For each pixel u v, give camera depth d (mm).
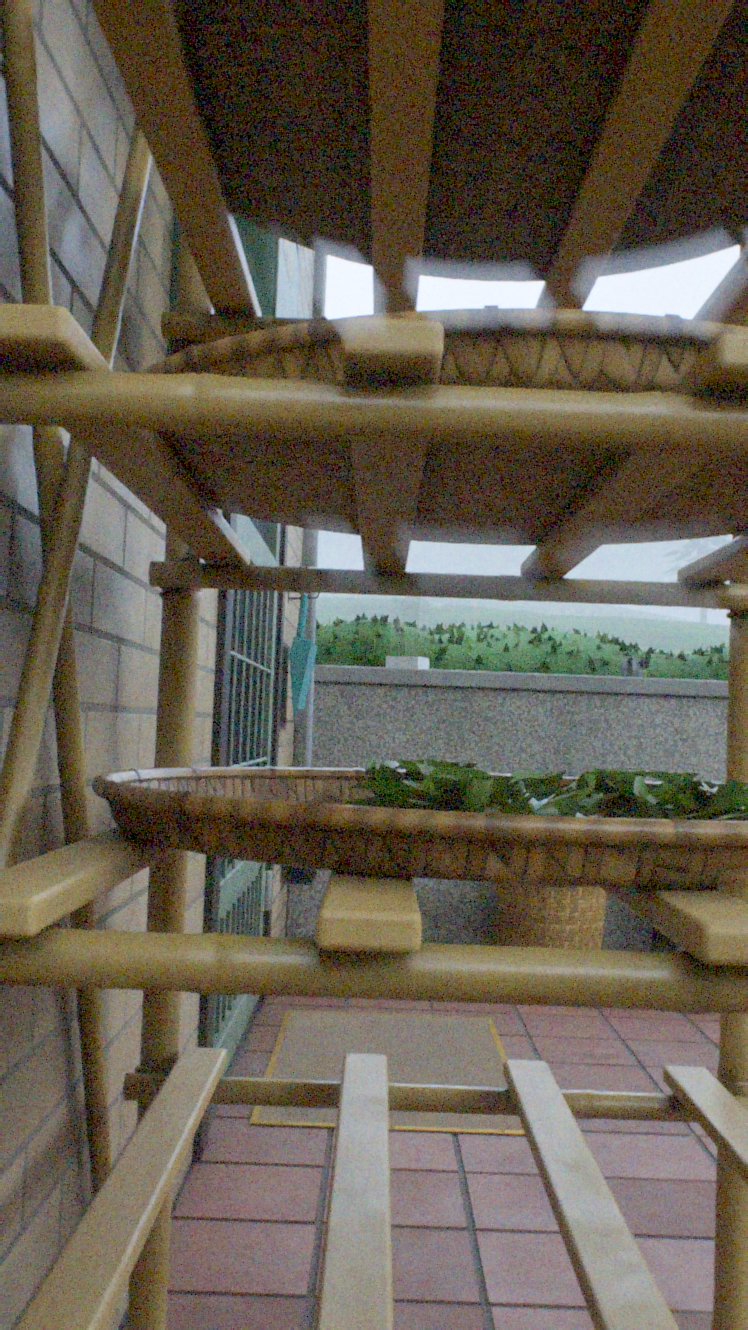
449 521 945
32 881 513
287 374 604
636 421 500
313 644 3029
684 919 496
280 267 1339
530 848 548
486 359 568
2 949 488
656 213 915
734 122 776
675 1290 1398
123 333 1098
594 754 3483
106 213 1017
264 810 575
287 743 3254
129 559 1162
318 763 3479
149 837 660
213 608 1746
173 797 613
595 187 840
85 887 546
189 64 732
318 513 932
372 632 4222
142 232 1163
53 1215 972
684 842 545
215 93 765
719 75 722
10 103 720
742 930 467
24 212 742
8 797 700
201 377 502
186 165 831
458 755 3481
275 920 3086
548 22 675
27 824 857
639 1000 489
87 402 500
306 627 3524
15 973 488
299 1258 1441
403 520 855
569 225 911
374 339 478
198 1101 968
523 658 4224
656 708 3491
